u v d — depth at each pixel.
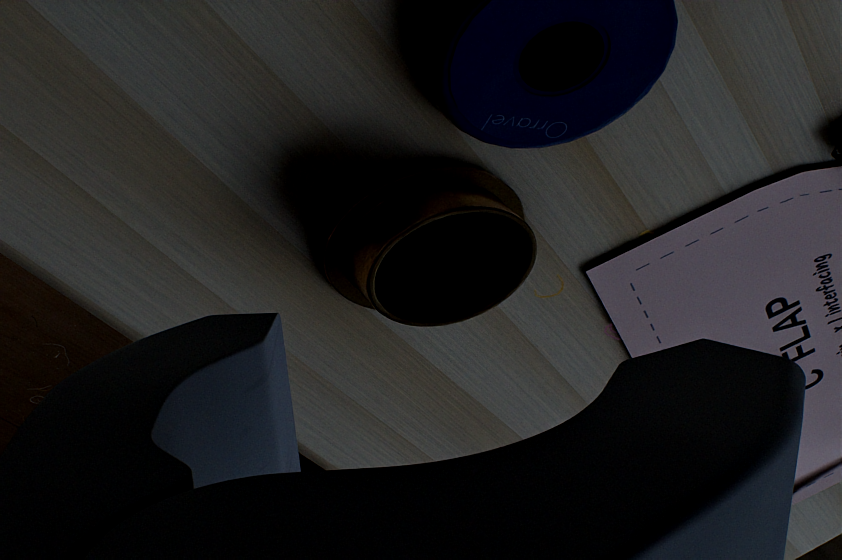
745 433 0.168
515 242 0.341
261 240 0.323
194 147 0.296
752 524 0.165
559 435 0.166
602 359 0.409
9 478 0.160
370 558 0.141
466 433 0.410
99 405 0.179
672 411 0.175
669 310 0.401
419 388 0.386
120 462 0.163
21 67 0.267
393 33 0.294
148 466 0.162
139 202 0.301
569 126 0.321
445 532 0.146
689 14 0.321
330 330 0.355
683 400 0.180
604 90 0.317
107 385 0.186
